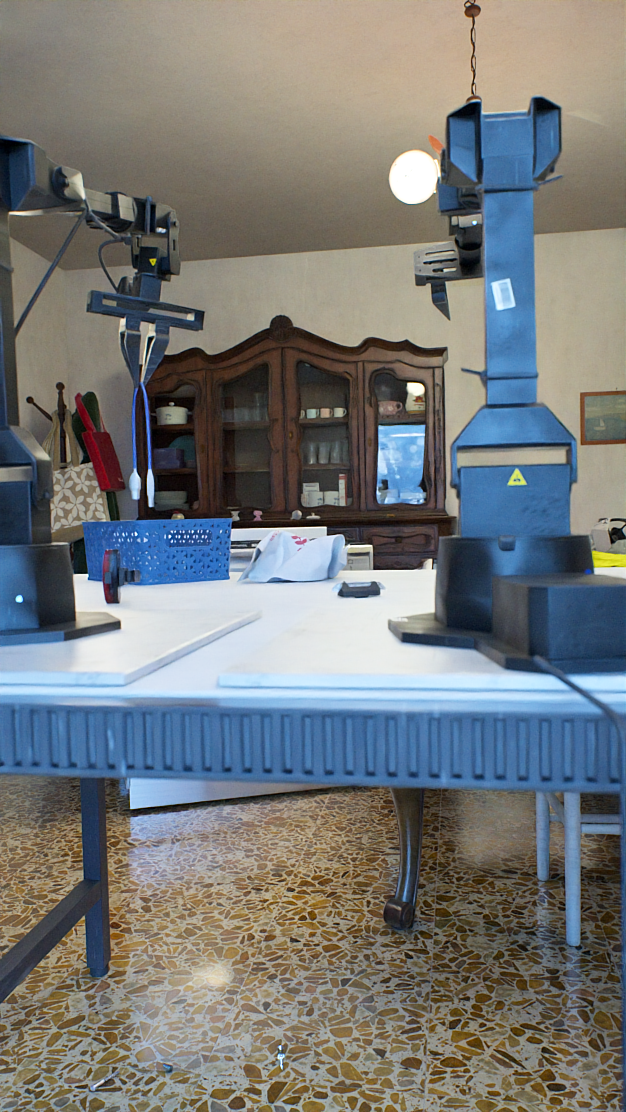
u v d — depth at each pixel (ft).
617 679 1.697
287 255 17.948
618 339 16.936
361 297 17.736
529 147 2.326
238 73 10.683
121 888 7.687
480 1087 4.900
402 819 6.854
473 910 7.101
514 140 2.330
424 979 6.058
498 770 1.620
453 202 3.216
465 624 2.241
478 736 1.623
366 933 6.749
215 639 2.581
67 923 5.622
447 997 5.825
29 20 9.462
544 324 17.156
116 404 18.745
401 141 12.721
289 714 1.672
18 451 2.535
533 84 11.125
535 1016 5.581
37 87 10.911
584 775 1.584
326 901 7.331
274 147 12.826
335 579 5.066
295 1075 5.044
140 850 8.570
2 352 2.542
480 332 17.372
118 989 6.020
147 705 1.726
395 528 16.378
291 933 6.777
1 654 2.181
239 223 16.064
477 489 2.315
